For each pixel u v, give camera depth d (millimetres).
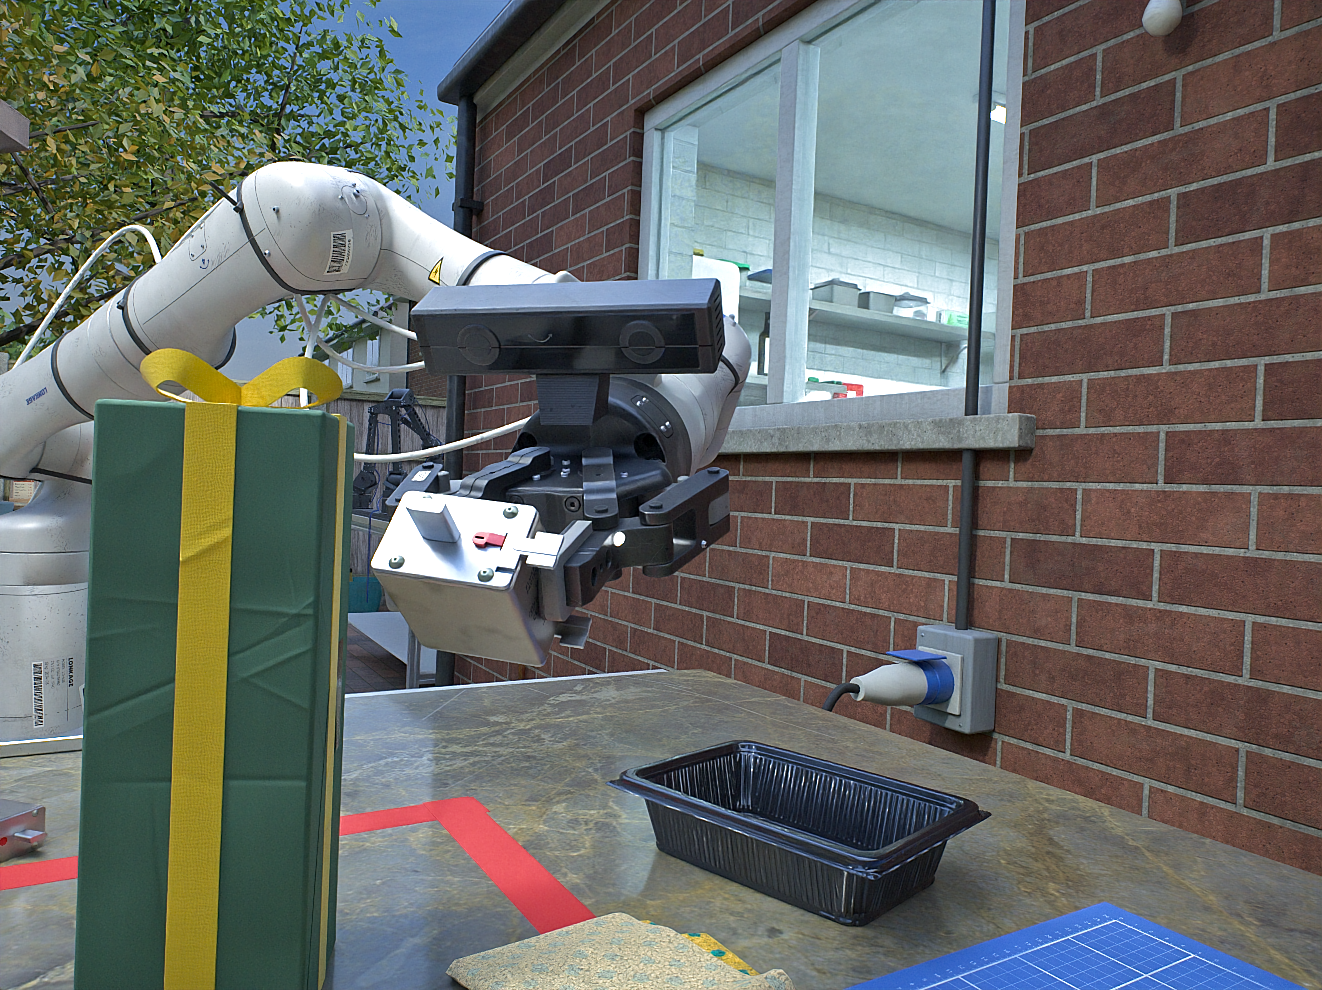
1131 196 1217
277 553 430
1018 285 1364
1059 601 1290
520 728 1013
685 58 2184
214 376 465
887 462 1581
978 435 1369
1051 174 1322
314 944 458
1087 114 1276
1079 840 745
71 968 494
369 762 871
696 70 2155
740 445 1879
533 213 2943
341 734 522
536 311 360
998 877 665
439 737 965
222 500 424
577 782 838
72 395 780
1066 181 1301
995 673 1370
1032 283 1343
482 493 346
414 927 555
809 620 1741
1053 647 1295
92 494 415
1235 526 1093
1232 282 1104
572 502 352
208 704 425
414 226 691
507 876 631
